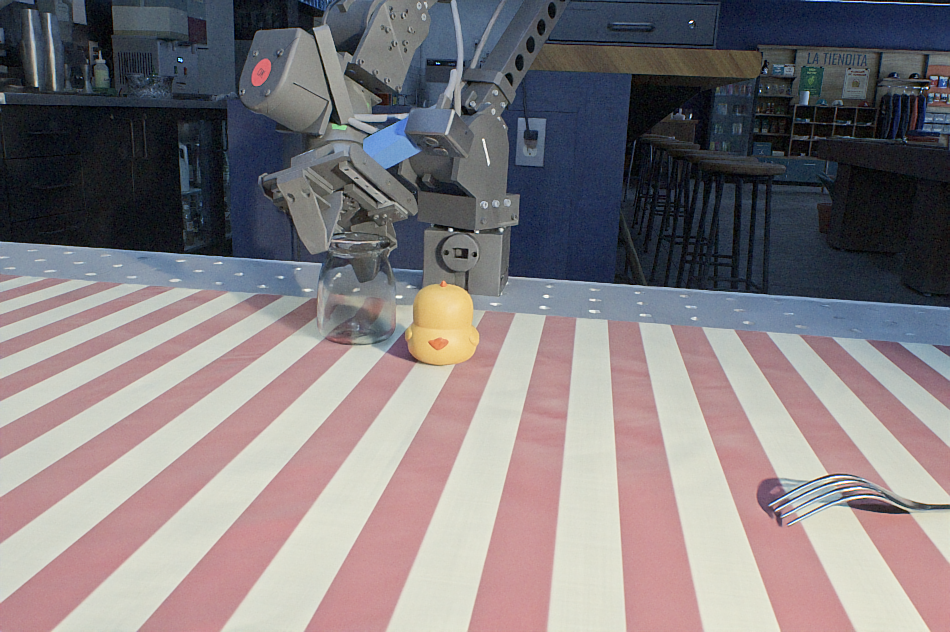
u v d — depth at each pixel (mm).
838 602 314
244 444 439
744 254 5578
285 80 603
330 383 542
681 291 887
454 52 10819
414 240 2000
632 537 358
